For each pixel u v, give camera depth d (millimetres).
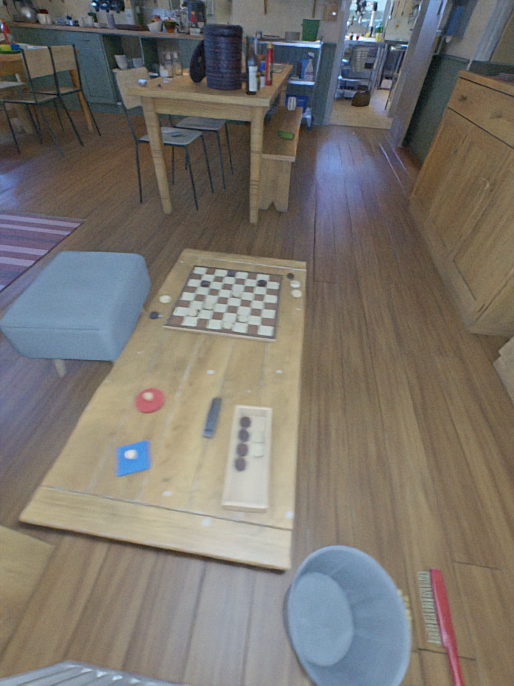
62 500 566
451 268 1757
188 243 2053
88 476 598
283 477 614
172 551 868
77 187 2613
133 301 1197
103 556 852
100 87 4334
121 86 1910
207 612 782
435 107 3409
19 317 992
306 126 4328
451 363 1414
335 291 1757
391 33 7489
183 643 741
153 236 2095
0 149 3203
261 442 652
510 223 1343
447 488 1024
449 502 993
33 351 1062
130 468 603
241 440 649
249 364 812
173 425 681
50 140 3503
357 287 1795
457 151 1874
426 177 2294
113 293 1095
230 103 1716
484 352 1474
